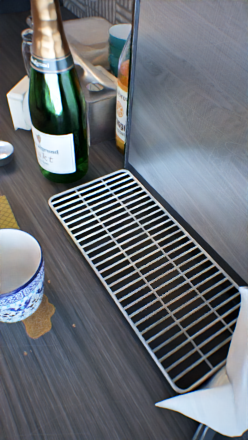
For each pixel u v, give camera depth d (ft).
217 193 1.336
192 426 1.211
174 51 1.232
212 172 1.312
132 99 1.597
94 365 1.320
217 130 1.204
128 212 1.718
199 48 1.130
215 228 1.437
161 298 1.507
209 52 1.101
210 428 1.155
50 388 1.261
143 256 1.646
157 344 1.375
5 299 1.181
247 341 1.148
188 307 1.487
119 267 1.598
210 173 1.324
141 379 1.297
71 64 1.527
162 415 1.226
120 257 1.635
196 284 1.563
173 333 1.408
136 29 1.376
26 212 1.799
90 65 2.236
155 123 1.504
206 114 1.219
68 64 1.508
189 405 1.112
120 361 1.335
